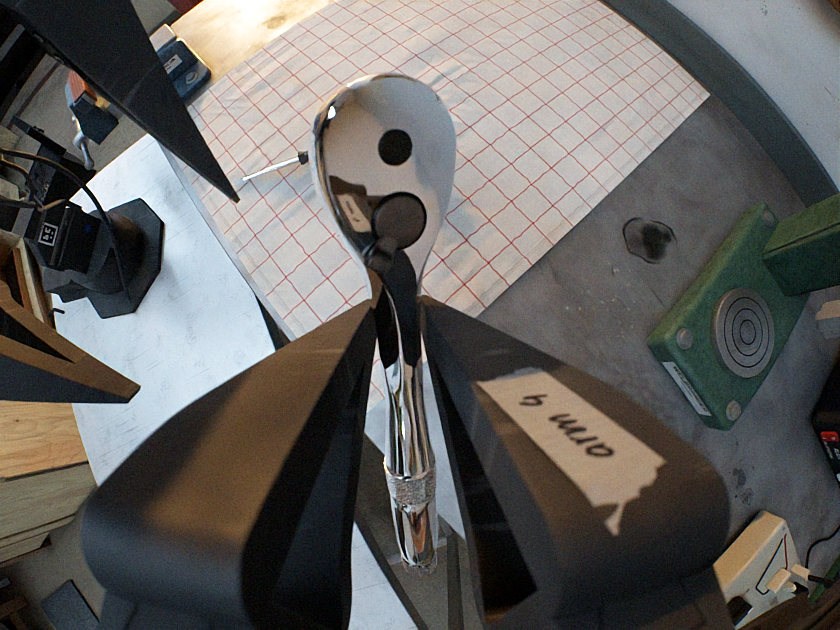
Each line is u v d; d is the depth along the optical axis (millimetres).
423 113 62
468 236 386
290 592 54
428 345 88
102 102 379
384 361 88
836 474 301
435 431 366
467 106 406
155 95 57
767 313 306
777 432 340
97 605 1173
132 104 54
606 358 366
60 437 1005
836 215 210
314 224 396
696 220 379
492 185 392
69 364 65
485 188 392
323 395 50
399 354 85
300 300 387
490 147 398
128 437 481
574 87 405
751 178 382
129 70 51
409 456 102
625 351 366
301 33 437
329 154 59
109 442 482
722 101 397
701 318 321
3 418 769
